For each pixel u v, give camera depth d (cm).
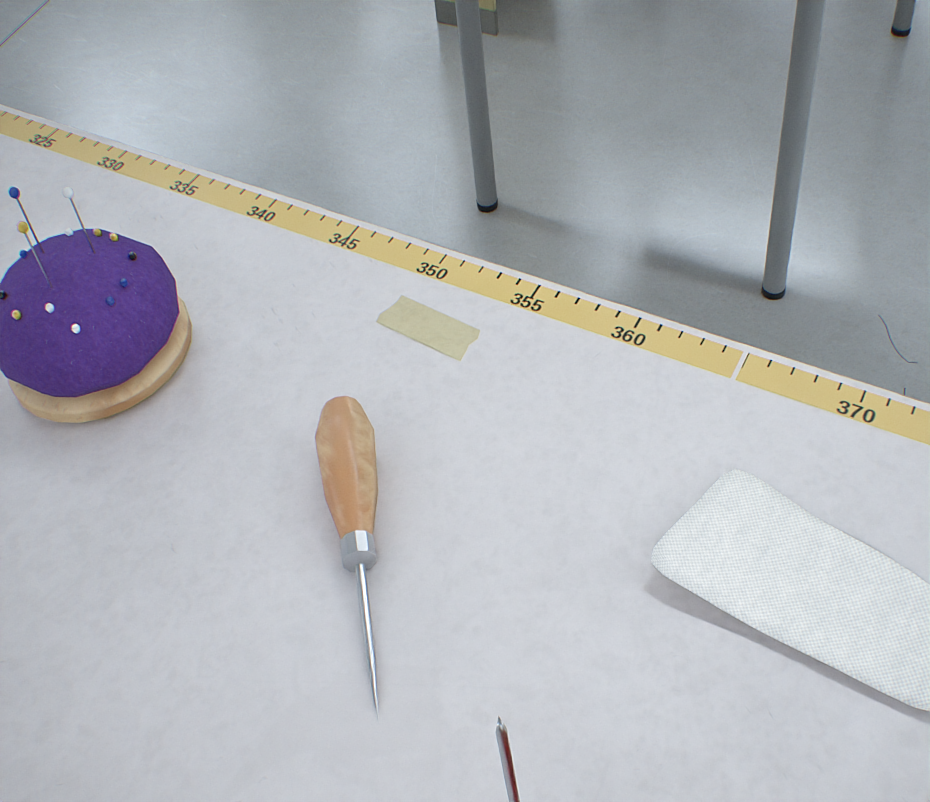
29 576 39.2
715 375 43.2
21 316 41.6
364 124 219.8
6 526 40.7
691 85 220.9
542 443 41.6
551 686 35.2
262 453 42.1
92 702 35.9
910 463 39.8
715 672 35.1
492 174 195.0
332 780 33.7
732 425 41.5
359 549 37.5
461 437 42.0
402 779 33.5
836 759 33.0
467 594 37.6
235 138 219.7
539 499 39.9
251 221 51.1
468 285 47.3
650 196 199.7
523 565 38.2
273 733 34.8
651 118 214.7
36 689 36.3
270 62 236.6
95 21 252.6
